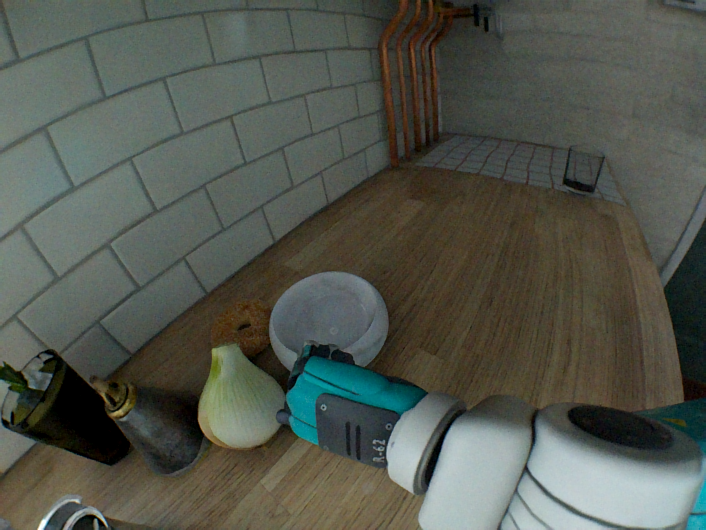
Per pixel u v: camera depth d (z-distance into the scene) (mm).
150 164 257
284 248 446
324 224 491
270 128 384
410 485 72
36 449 150
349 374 108
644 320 207
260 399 174
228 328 285
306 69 397
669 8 258
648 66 389
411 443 77
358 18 444
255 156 378
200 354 284
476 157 677
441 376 228
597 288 264
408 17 575
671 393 136
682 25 258
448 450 65
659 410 62
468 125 877
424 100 712
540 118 700
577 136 651
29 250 159
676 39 291
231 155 345
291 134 420
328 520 141
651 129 472
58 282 192
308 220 513
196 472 170
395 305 310
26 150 136
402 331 279
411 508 142
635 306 226
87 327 227
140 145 240
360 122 555
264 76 344
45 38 111
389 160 695
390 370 243
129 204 249
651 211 581
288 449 190
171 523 128
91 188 207
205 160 316
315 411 105
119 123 212
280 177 431
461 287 315
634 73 429
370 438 91
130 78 203
